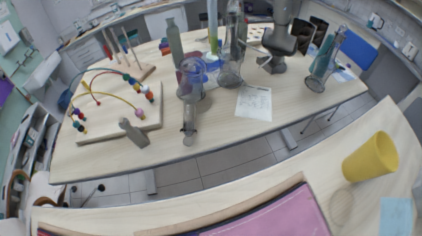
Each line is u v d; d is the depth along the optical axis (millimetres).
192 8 1770
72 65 1276
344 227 139
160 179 961
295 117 350
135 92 407
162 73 486
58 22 1033
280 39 358
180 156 308
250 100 389
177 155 309
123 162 299
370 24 777
